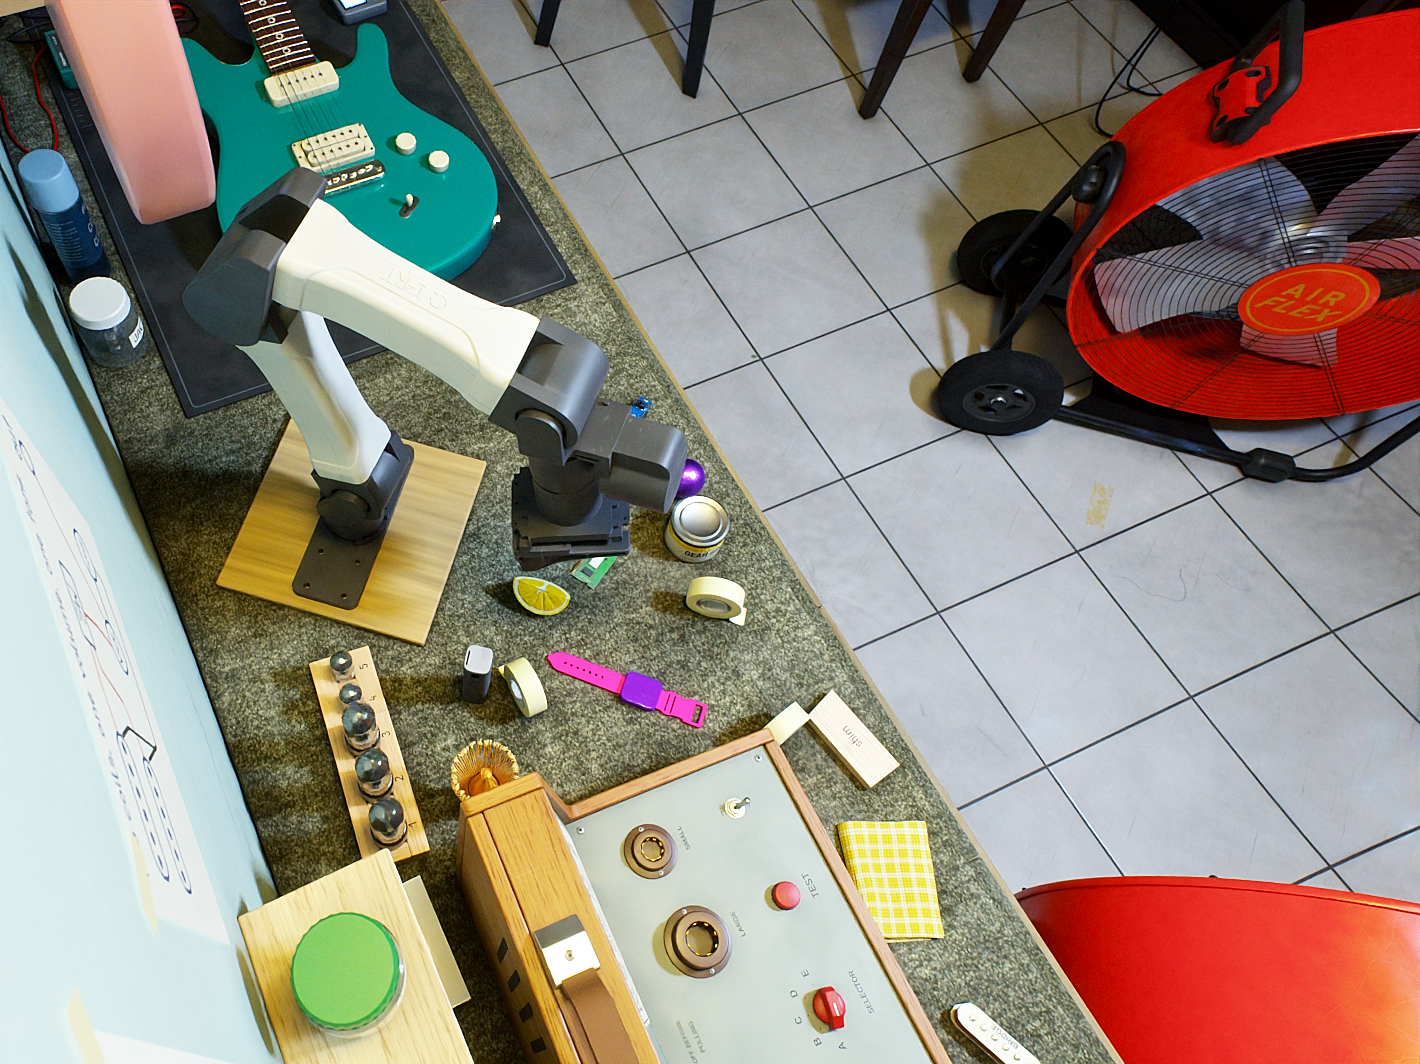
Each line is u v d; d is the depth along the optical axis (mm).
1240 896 1156
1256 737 1921
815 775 1057
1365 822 1863
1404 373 1956
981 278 2294
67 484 657
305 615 1117
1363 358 2017
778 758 970
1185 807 1863
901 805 1047
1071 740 1909
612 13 2697
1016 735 1910
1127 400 2173
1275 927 1128
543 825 748
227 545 1150
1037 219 2059
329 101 1342
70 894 310
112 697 502
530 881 731
